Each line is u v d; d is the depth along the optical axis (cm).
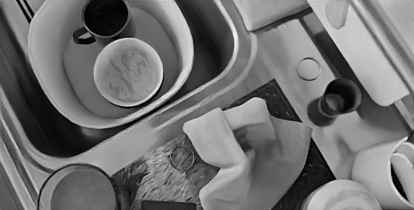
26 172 69.1
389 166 56.5
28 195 68.1
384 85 63.6
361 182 65.1
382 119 70.5
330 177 68.8
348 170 69.1
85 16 85.2
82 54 91.8
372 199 54.6
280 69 72.1
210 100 71.2
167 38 92.4
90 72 91.1
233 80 72.1
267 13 70.3
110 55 85.1
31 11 93.3
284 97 71.2
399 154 52.9
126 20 92.4
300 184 68.6
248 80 71.8
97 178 57.6
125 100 84.6
